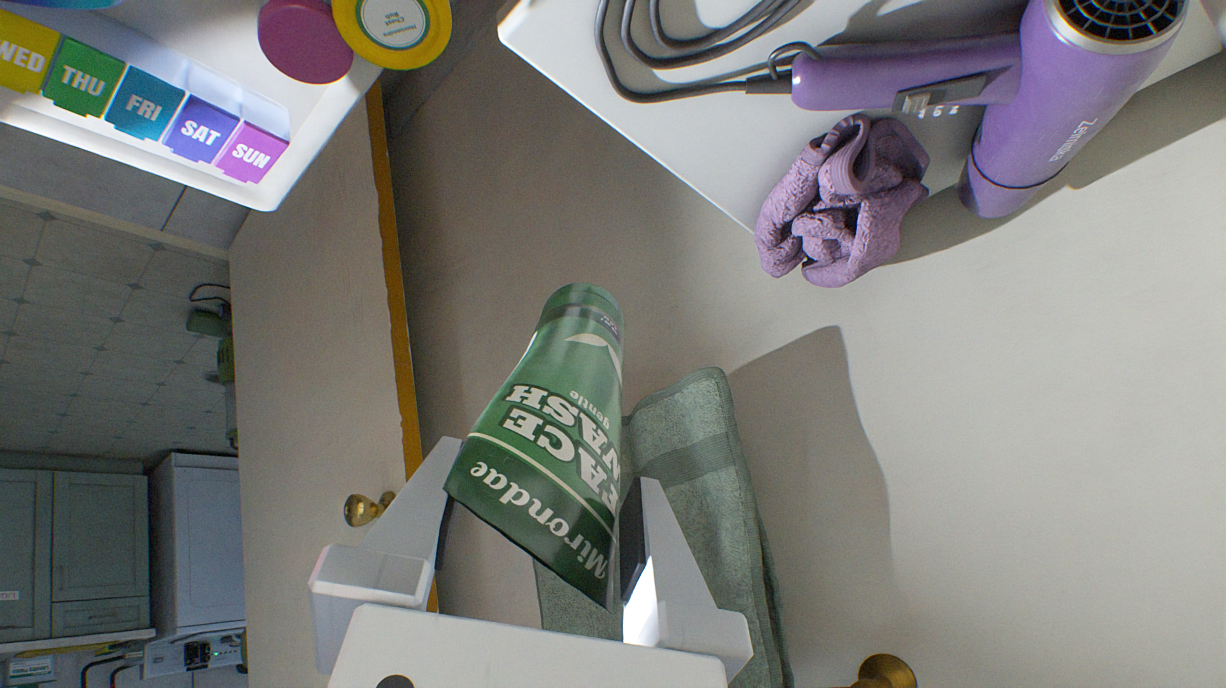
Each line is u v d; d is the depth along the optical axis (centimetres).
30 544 270.6
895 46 38.0
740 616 13.7
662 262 81.4
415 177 123.5
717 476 64.2
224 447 317.6
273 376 140.1
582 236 91.5
